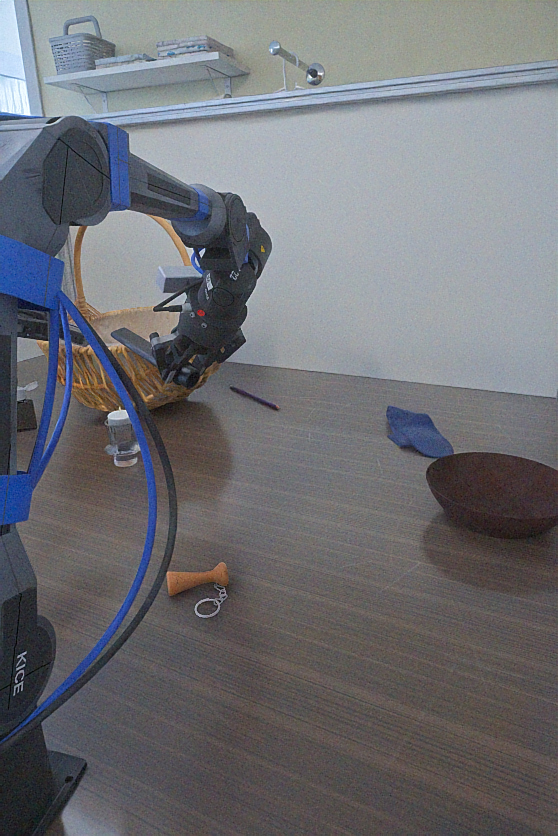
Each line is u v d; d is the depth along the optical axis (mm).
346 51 1588
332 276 1251
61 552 625
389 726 406
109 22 1845
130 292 1516
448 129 1057
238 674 455
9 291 277
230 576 579
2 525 299
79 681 310
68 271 1552
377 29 1539
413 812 348
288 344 1356
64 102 2013
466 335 1165
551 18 1379
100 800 357
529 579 568
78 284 1117
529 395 1146
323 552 618
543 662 463
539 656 469
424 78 1021
